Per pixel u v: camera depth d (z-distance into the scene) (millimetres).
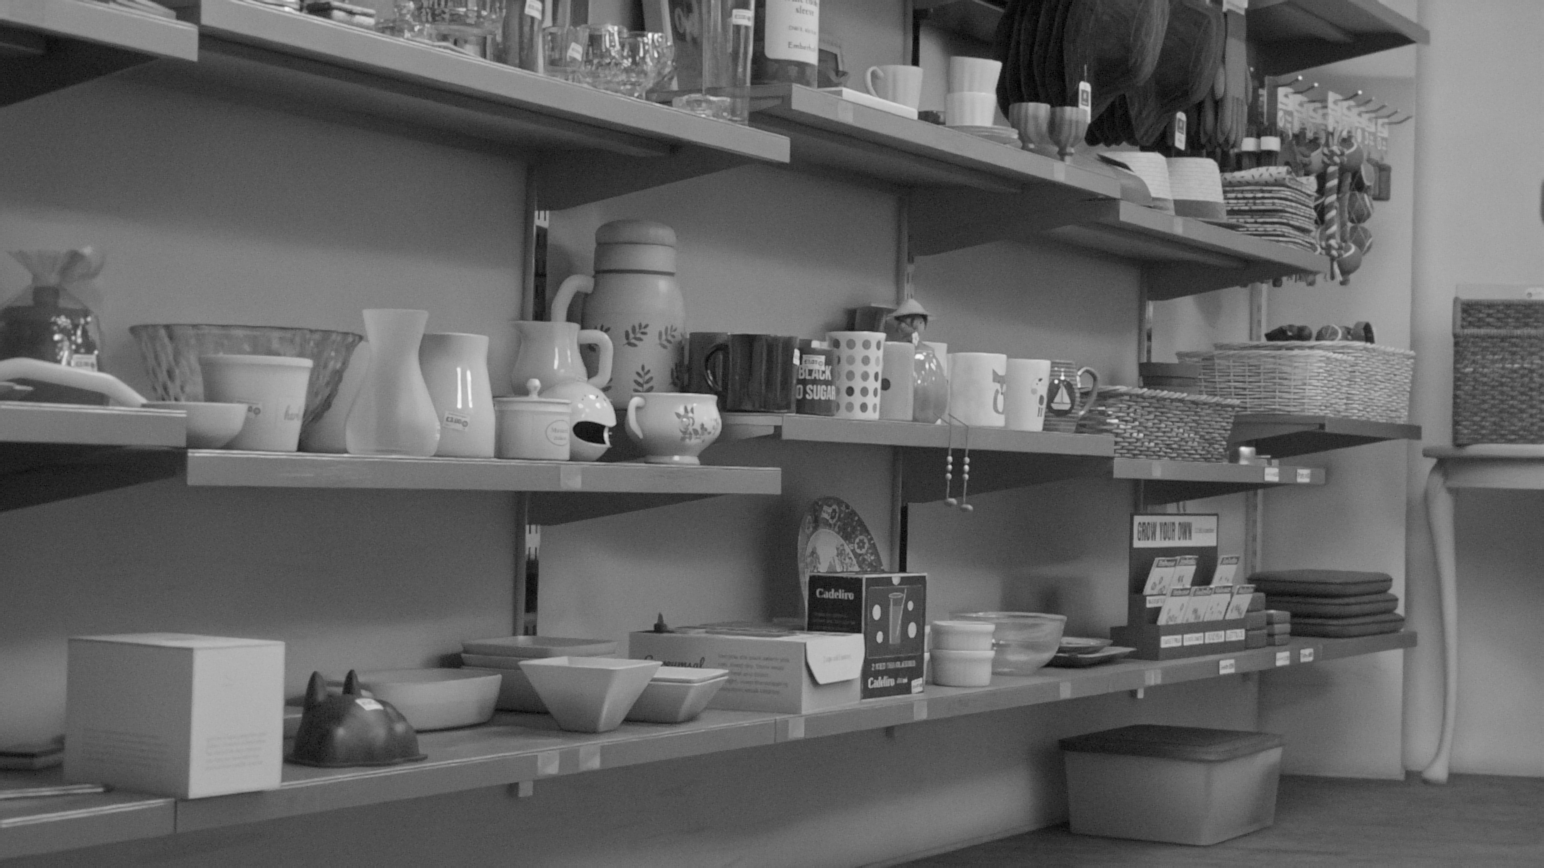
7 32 2207
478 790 3156
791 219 3800
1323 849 4398
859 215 3981
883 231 4050
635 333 3189
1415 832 4650
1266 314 5582
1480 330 5288
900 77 3730
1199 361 4931
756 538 3725
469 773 2532
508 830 3211
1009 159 3585
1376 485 5522
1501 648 5657
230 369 2386
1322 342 5038
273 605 2829
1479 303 5464
